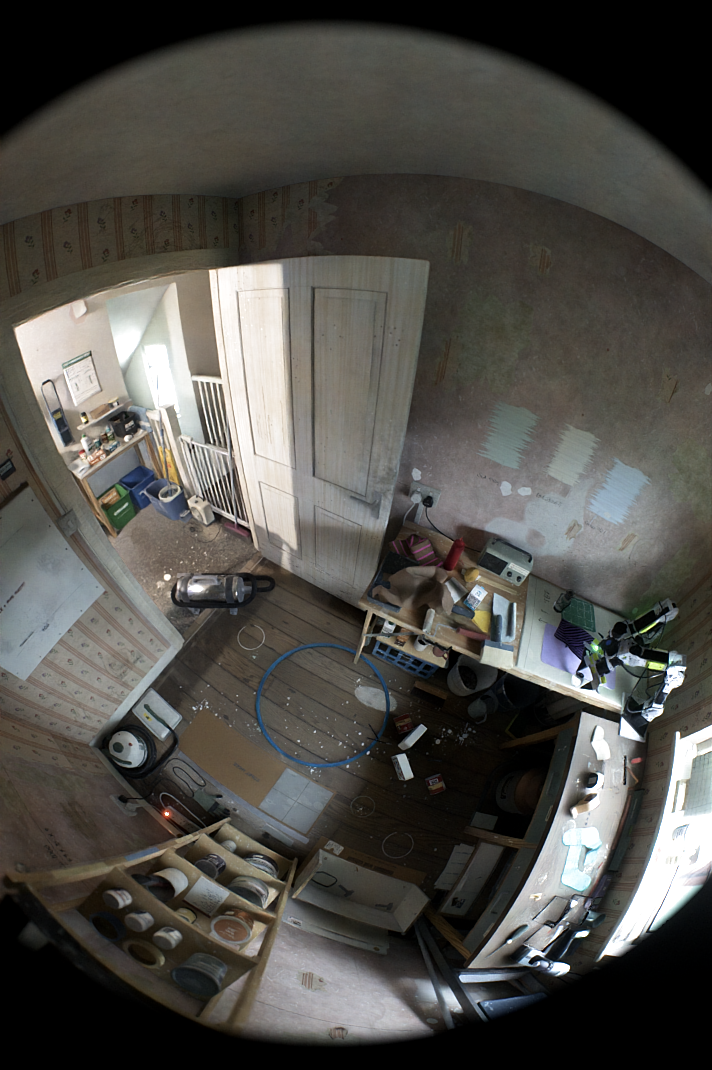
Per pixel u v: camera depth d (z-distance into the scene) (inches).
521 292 25.76
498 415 39.35
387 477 49.74
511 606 47.41
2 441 21.93
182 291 88.88
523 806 35.13
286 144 13.29
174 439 89.70
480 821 40.76
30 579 29.45
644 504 31.26
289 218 31.26
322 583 84.37
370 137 11.63
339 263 29.75
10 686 28.04
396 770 52.56
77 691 43.14
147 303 88.13
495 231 21.44
